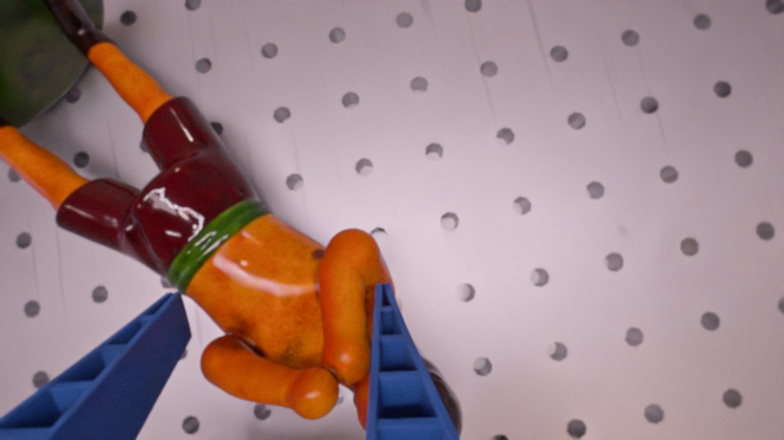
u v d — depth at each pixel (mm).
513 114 166
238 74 174
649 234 159
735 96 162
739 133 161
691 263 158
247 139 171
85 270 169
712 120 162
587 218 161
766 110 161
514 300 160
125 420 102
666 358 155
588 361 156
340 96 170
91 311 168
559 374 156
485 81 168
